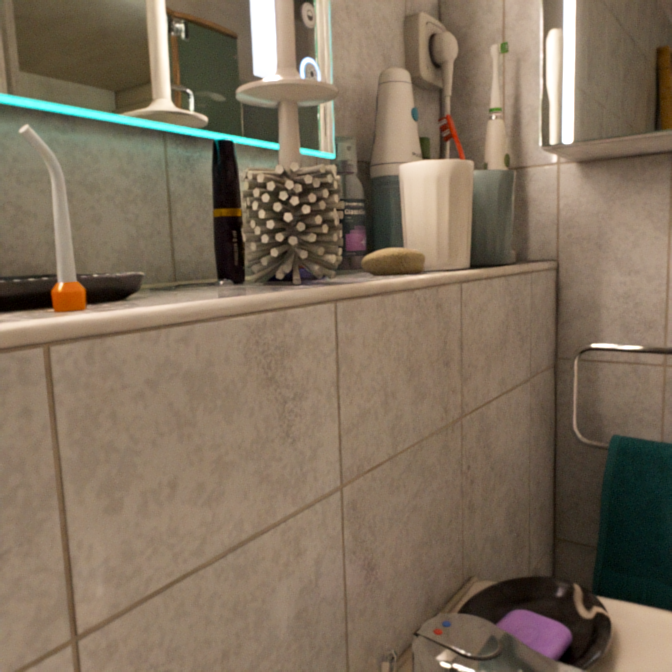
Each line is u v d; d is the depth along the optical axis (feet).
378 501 1.541
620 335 2.578
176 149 1.650
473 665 1.102
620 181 2.504
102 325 0.880
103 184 1.478
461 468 1.951
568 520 2.801
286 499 1.242
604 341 2.616
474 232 2.266
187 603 1.041
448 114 2.480
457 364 1.884
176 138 1.648
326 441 1.345
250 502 1.156
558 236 2.669
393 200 2.347
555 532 2.842
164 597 1.000
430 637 1.178
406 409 1.634
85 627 0.885
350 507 1.437
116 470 0.914
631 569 2.488
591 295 2.622
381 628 1.584
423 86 2.710
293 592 1.277
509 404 2.277
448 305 1.812
